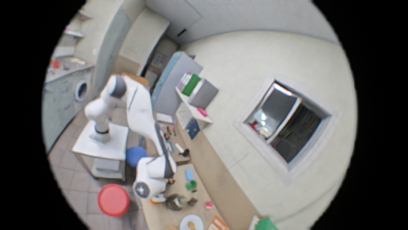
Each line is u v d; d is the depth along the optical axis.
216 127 0.848
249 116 0.658
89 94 0.881
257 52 0.658
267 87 0.547
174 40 3.009
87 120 0.741
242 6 0.460
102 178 0.476
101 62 0.876
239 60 0.819
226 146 0.712
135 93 0.259
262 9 0.356
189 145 1.071
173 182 0.579
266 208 0.283
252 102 0.628
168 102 1.403
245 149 0.583
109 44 0.825
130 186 0.675
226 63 0.959
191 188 0.583
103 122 0.350
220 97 0.907
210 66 1.185
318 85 0.231
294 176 0.255
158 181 0.284
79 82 0.499
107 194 0.276
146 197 0.176
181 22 1.420
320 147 0.181
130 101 0.255
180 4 0.793
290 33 0.357
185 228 0.278
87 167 0.286
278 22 0.368
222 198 0.550
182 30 1.835
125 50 1.469
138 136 1.440
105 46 0.744
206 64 1.278
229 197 0.515
